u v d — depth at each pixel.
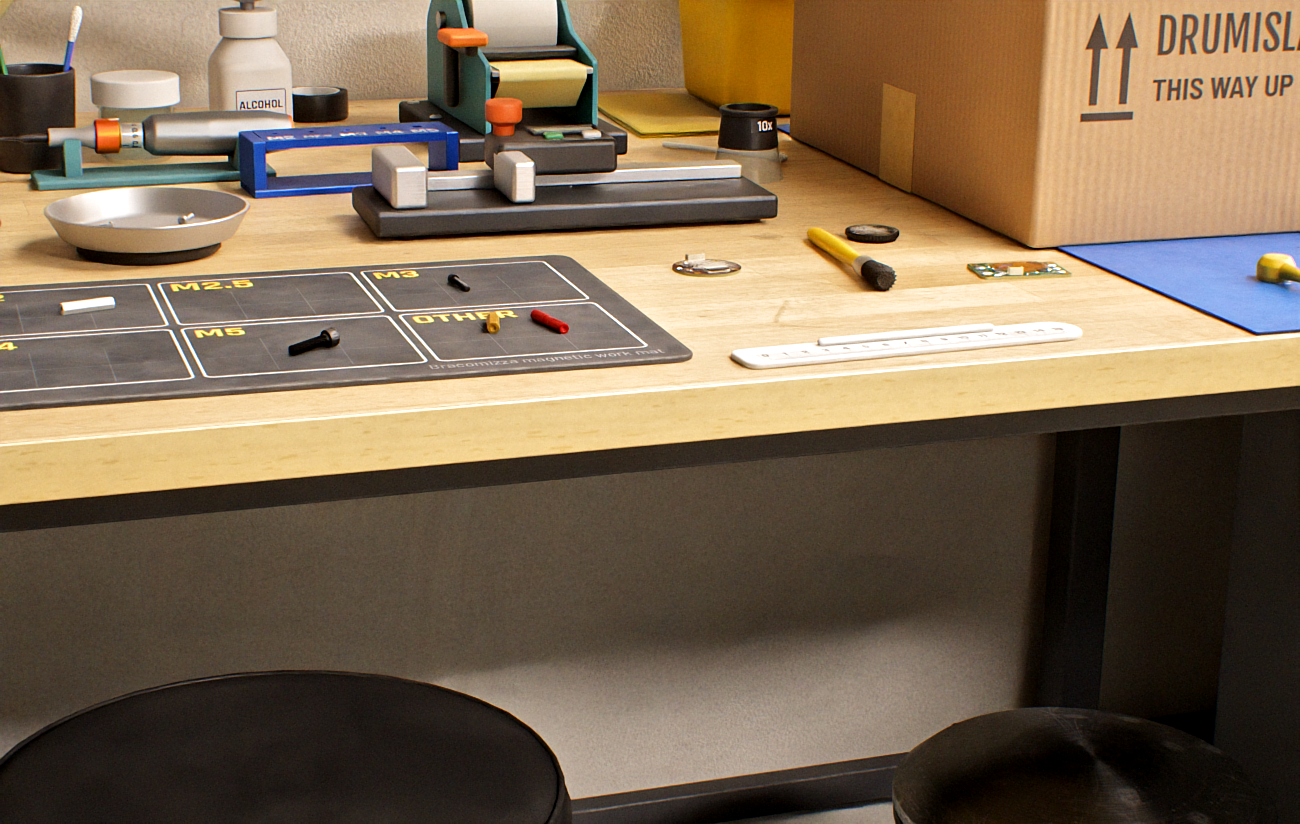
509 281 1.153
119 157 1.478
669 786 1.922
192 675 1.800
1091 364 1.048
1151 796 1.457
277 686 1.418
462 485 1.051
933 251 1.244
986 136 1.284
